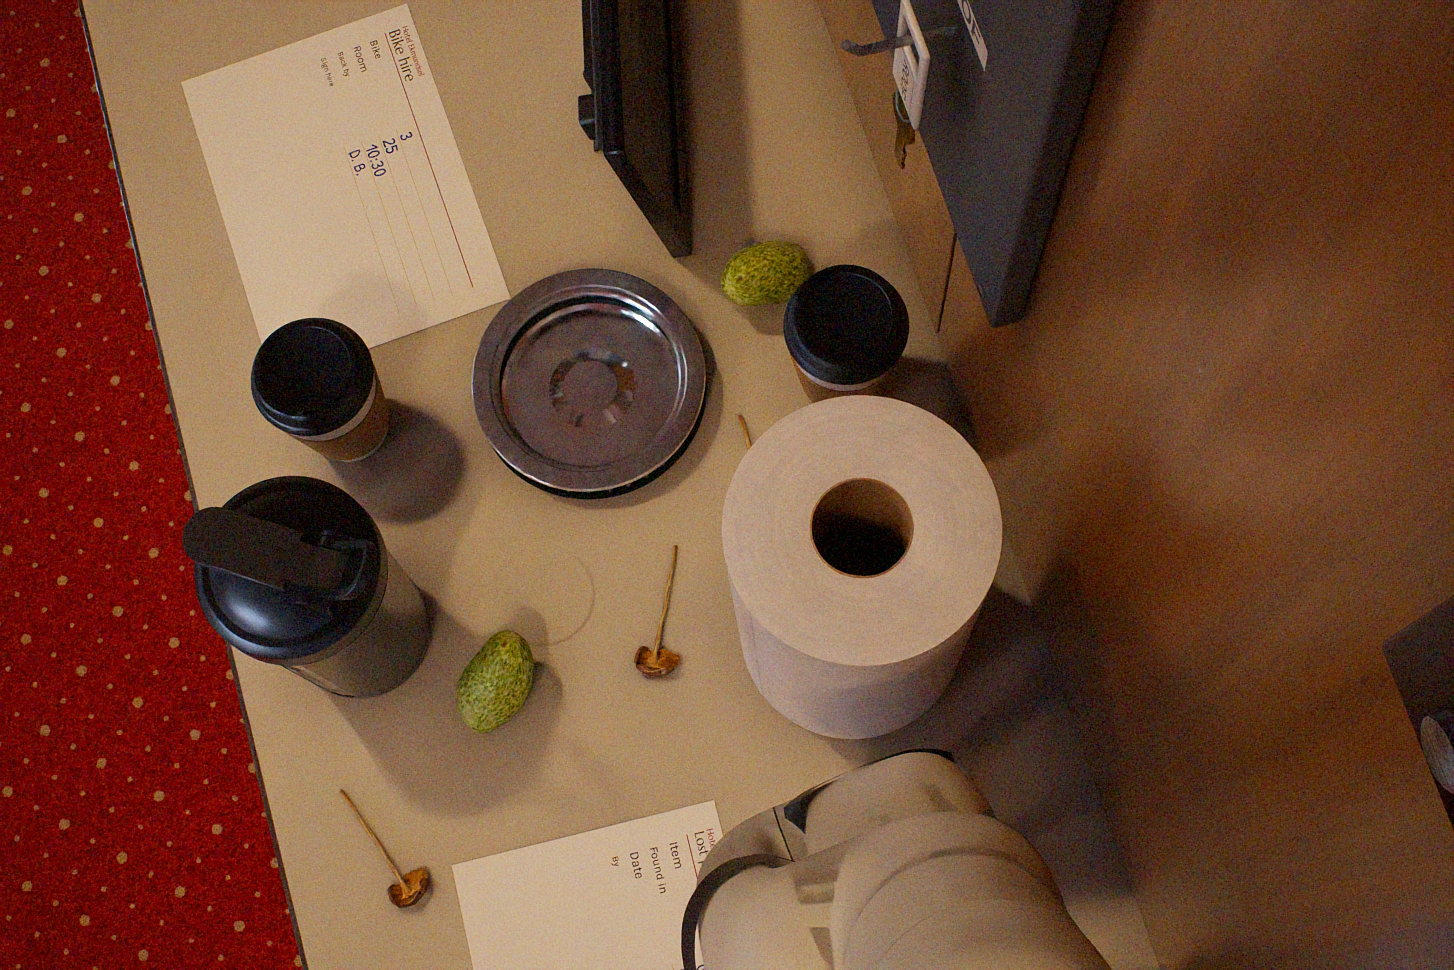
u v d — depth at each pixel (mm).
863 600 835
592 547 1085
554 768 1053
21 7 2219
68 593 2030
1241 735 709
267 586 901
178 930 1932
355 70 1170
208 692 1995
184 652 2007
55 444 2075
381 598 927
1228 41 511
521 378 1112
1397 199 436
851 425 856
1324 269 493
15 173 2163
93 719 1993
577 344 1116
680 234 1099
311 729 1066
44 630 2021
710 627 1070
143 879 1947
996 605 1065
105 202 2148
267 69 1173
